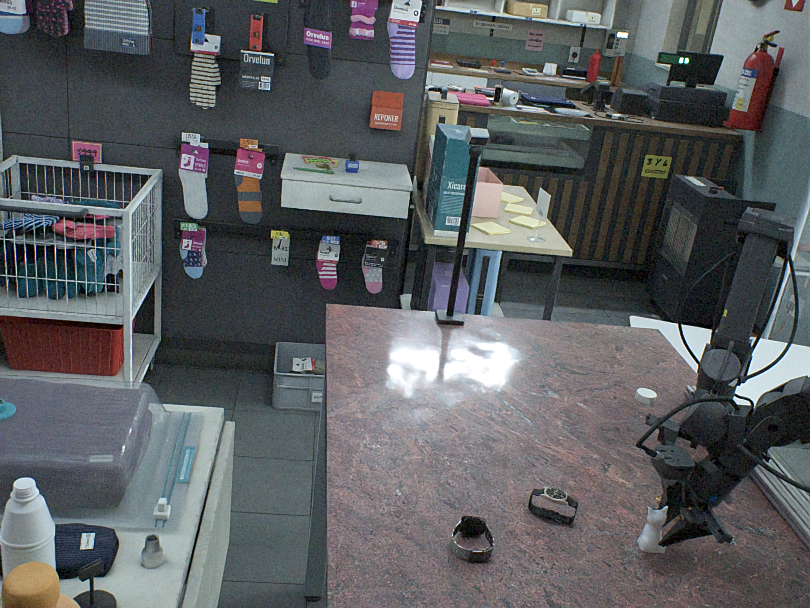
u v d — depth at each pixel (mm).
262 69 2783
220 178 3064
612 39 6312
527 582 1150
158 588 1196
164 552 1266
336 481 1314
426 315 1965
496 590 1128
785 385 1150
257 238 3163
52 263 2701
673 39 5822
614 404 1663
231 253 3179
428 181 3039
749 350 1461
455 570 1155
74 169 3016
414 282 3545
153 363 3246
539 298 4502
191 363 3347
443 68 5947
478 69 6141
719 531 1157
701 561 1237
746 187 4534
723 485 1180
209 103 2885
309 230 3141
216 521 1439
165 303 3241
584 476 1410
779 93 4283
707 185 4227
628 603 1135
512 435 1506
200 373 3307
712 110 4711
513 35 6322
